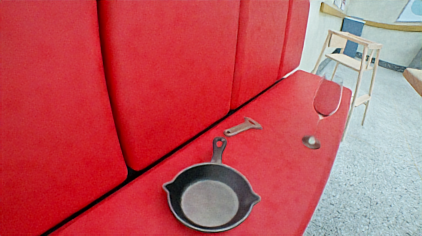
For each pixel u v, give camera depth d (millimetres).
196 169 469
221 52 532
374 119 1666
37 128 245
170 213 402
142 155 457
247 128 652
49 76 235
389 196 918
